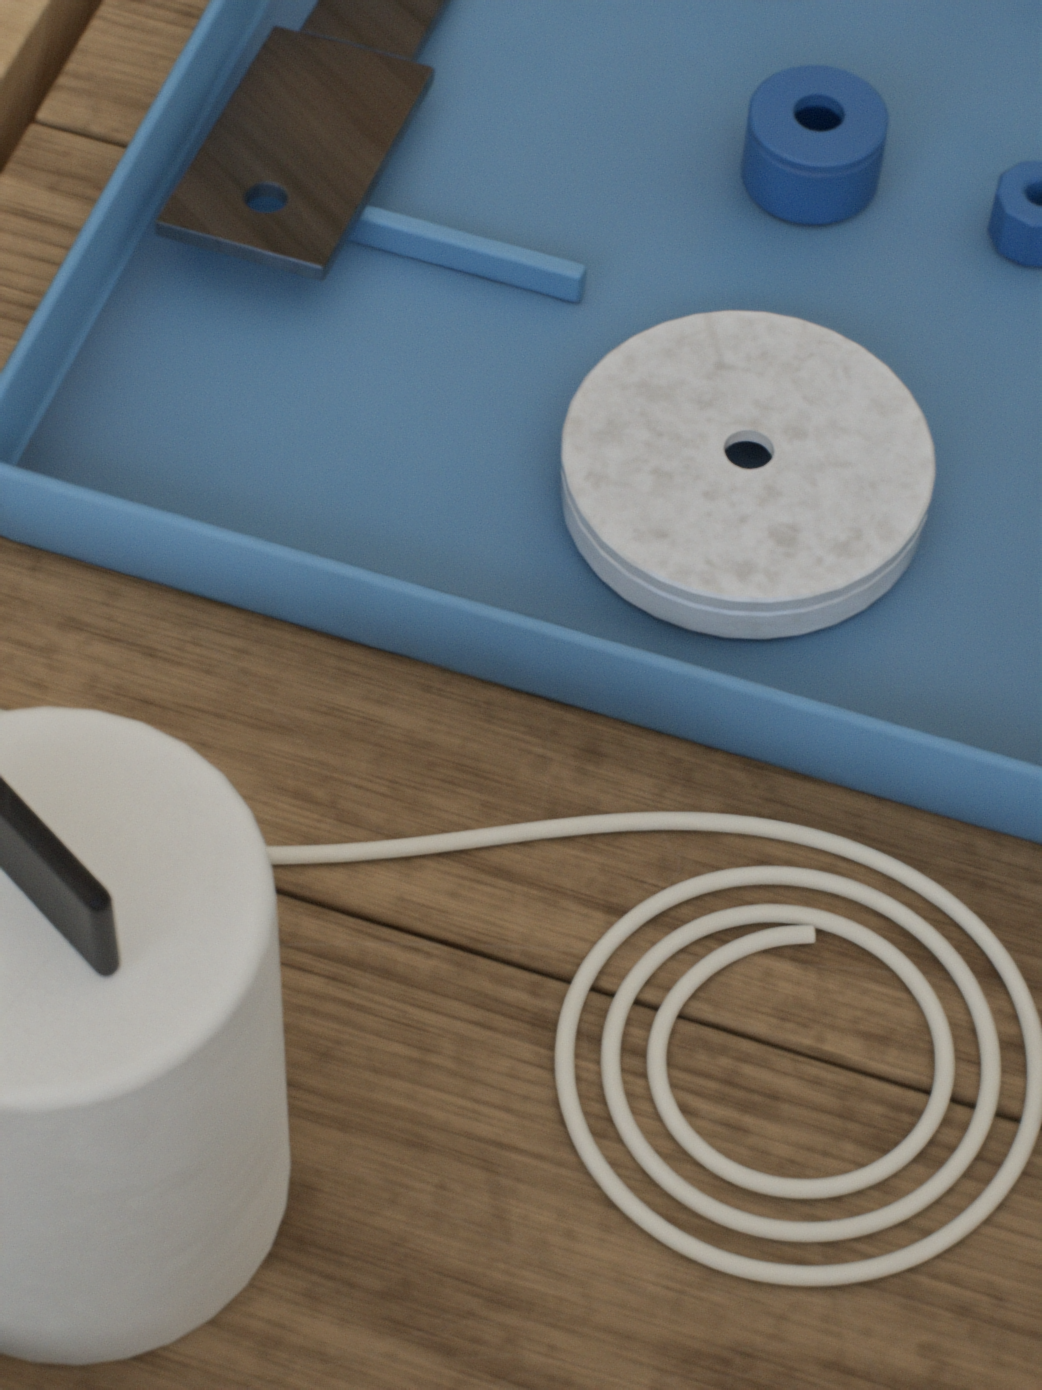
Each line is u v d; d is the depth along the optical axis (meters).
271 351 0.620
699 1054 0.542
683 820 0.564
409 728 0.576
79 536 0.585
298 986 0.546
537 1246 0.521
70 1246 0.473
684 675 0.559
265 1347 0.510
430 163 0.648
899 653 0.585
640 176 0.648
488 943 0.552
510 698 0.581
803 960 0.552
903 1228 0.525
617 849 0.564
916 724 0.577
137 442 0.606
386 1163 0.529
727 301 0.631
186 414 0.611
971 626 0.589
